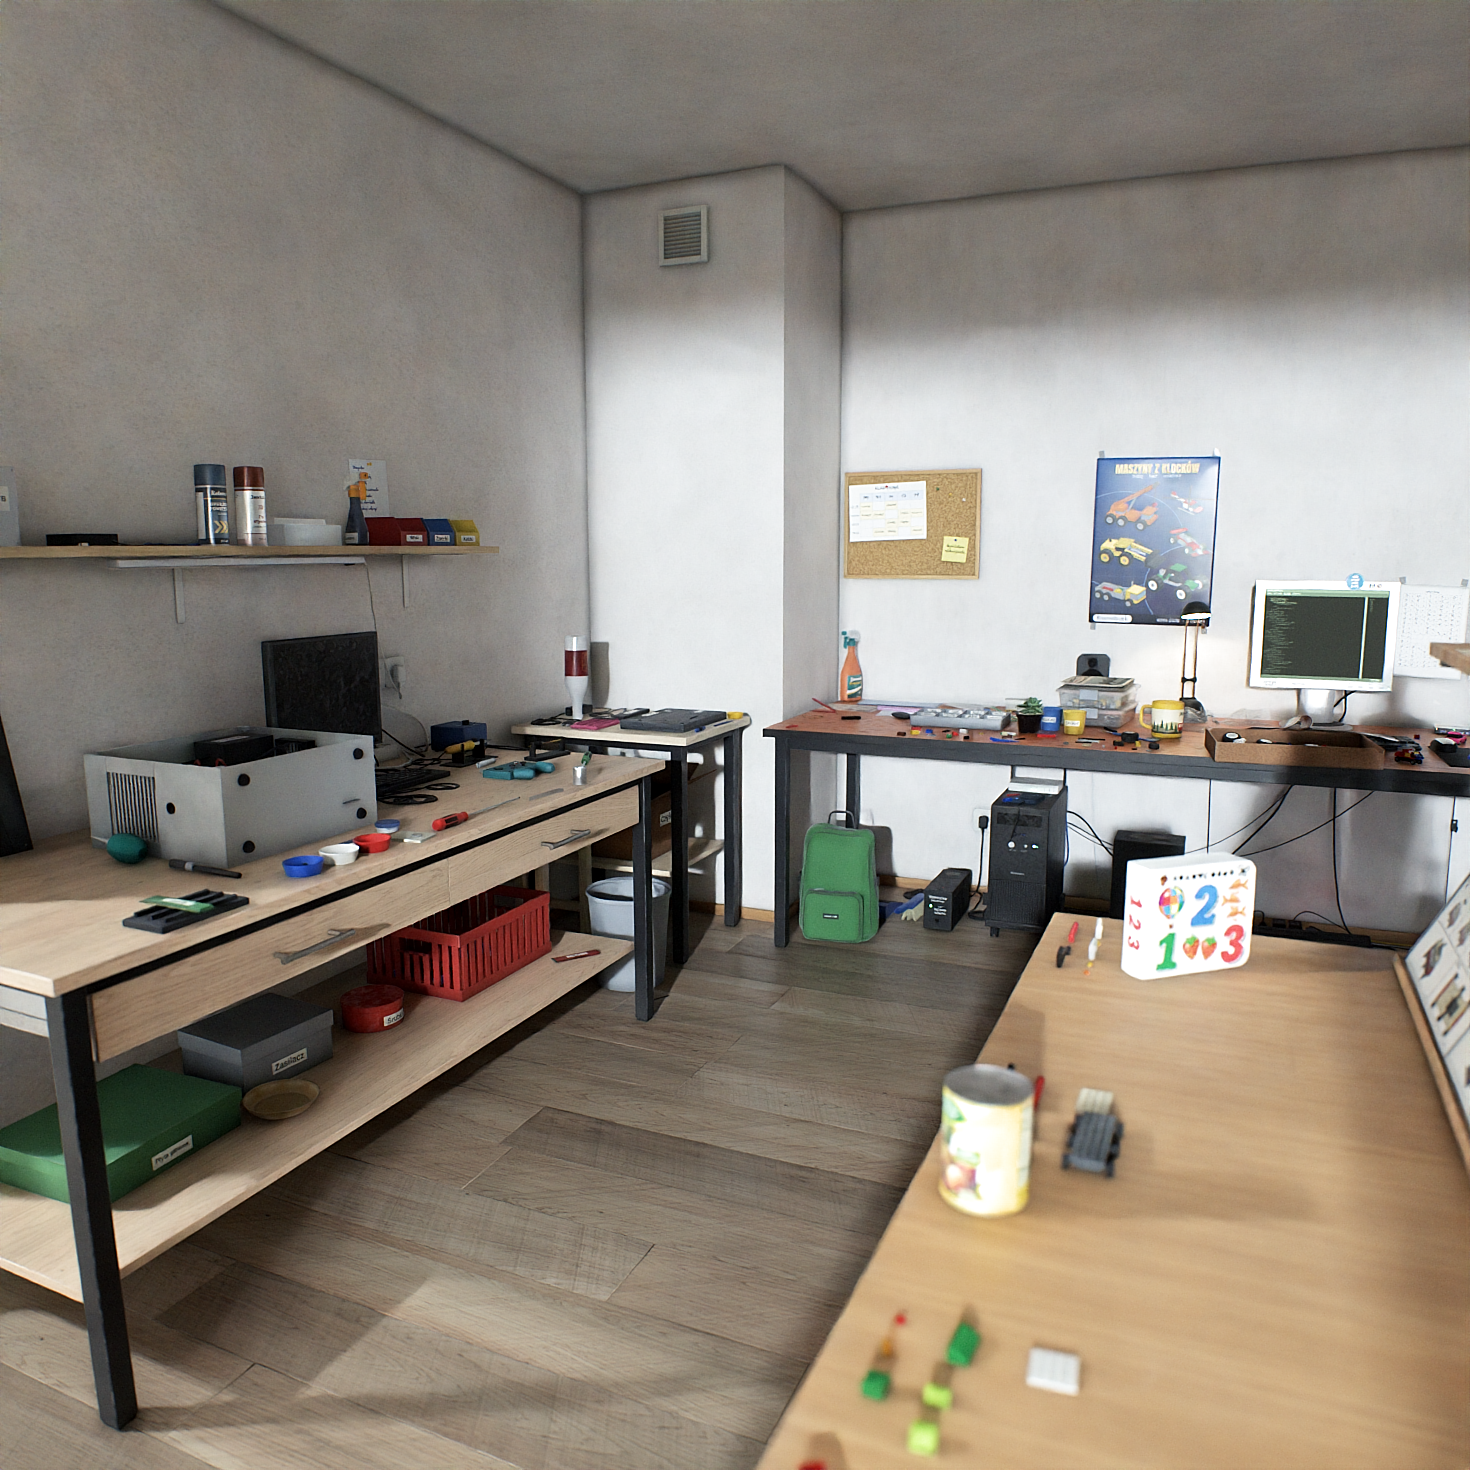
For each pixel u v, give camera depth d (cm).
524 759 310.0
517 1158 245.5
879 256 414.5
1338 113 313.7
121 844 204.5
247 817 206.4
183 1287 199.8
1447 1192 97.5
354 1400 172.9
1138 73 290.4
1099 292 385.6
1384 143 336.0
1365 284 352.7
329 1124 215.6
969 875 414.8
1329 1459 68.2
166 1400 171.9
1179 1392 74.5
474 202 340.2
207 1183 194.3
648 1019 318.6
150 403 243.3
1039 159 357.5
